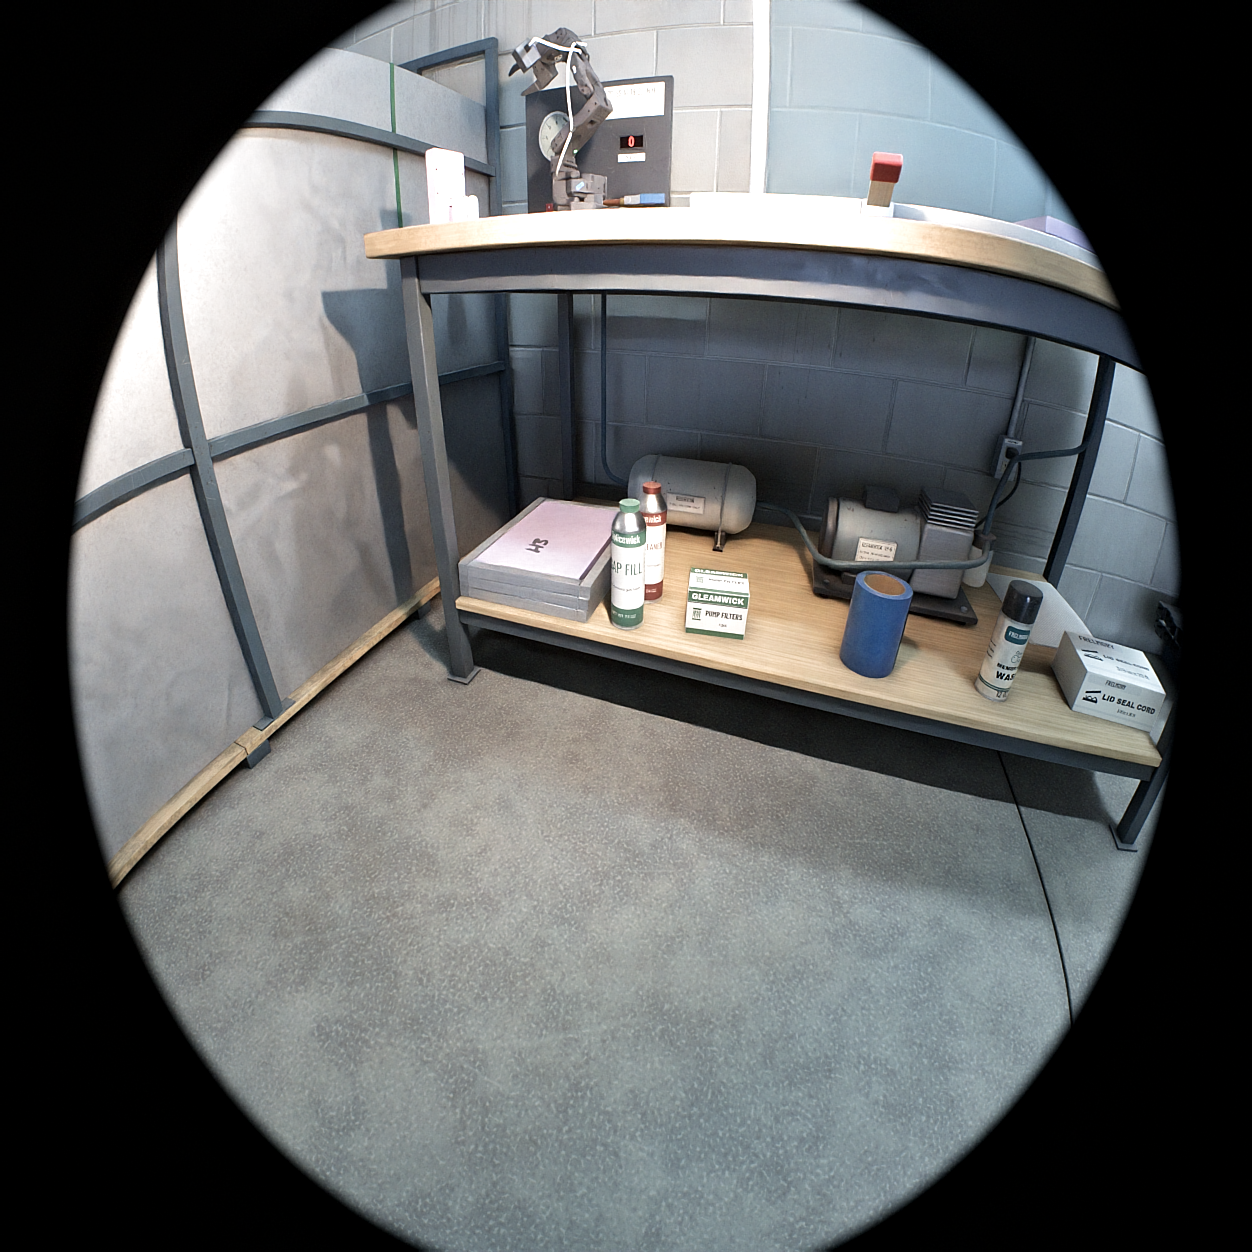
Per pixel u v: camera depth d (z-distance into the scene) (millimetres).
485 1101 582
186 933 701
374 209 1127
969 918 776
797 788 1016
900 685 949
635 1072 618
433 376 988
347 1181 482
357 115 1005
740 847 904
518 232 765
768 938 768
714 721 1175
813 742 1124
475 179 1465
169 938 685
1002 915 774
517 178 1550
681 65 1279
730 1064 625
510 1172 521
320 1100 555
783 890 835
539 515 1415
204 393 828
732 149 1334
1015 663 870
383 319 1231
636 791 1004
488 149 1478
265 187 843
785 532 1565
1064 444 1326
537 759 1067
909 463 1512
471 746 1093
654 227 702
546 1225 478
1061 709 887
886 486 1563
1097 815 924
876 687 944
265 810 923
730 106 1291
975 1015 649
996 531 1493
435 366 989
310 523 1122
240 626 954
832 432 1557
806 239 646
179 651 855
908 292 665
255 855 840
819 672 980
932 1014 659
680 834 925
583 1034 655
